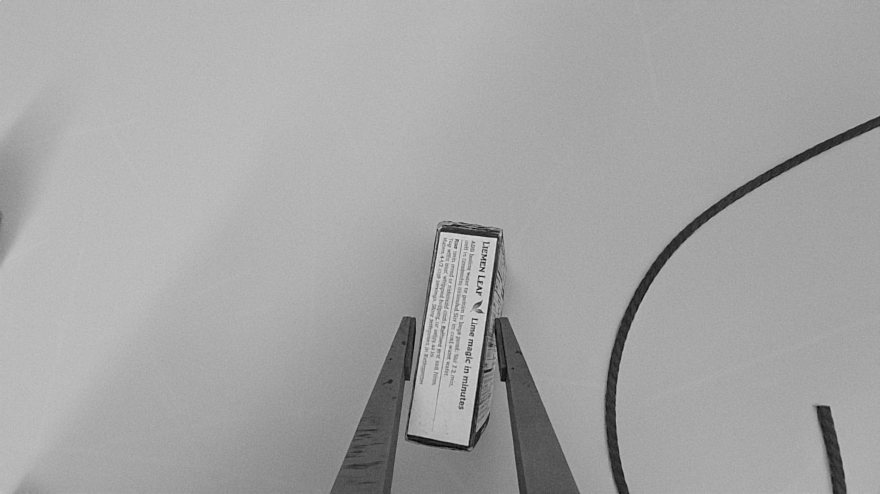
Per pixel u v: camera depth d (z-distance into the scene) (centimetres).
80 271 30.6
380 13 31.3
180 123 31.8
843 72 26.1
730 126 26.4
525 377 17.1
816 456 22.6
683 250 25.4
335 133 29.9
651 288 25.2
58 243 31.2
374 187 28.8
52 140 33.0
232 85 31.8
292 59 31.5
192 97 32.1
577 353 25.1
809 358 23.5
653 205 26.1
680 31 27.9
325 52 31.3
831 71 26.2
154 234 30.3
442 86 29.5
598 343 25.0
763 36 27.1
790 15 27.2
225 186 30.3
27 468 28.3
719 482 23.0
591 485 23.7
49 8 35.5
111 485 27.4
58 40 34.8
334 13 31.8
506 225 27.1
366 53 30.8
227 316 28.5
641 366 24.5
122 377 28.6
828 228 24.6
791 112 26.0
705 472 23.1
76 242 31.1
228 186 30.3
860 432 22.6
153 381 28.3
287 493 25.8
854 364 23.2
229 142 30.9
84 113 33.1
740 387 23.7
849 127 25.4
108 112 32.8
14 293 30.9
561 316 25.6
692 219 25.6
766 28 27.2
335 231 28.6
